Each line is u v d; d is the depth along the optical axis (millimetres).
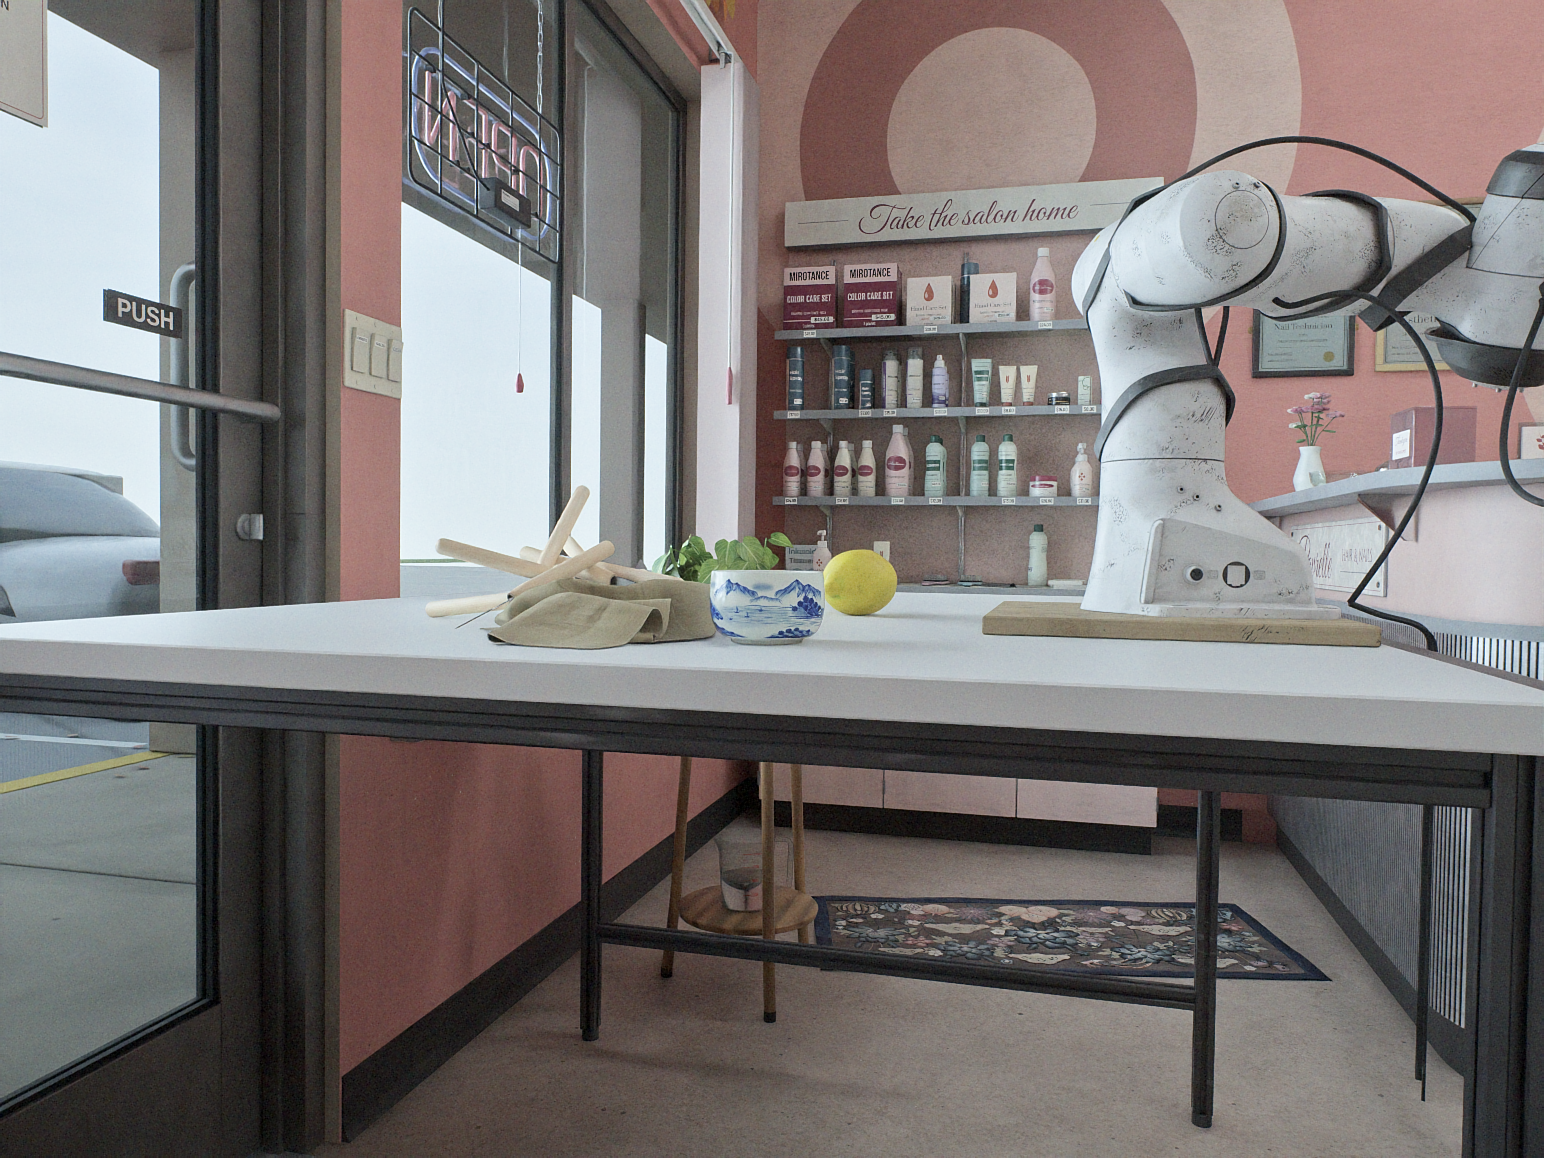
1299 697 566
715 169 3191
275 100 1578
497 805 2118
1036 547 3524
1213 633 886
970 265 3508
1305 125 3392
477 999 2050
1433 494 2011
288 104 1588
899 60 3697
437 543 1003
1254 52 3423
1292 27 3395
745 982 2297
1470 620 1877
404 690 704
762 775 2132
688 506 3448
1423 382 3328
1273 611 945
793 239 3726
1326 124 3377
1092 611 1026
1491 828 555
